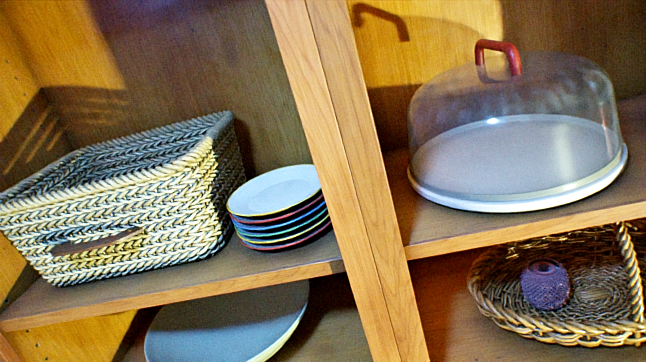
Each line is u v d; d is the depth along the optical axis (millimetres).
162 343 804
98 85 843
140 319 992
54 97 859
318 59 437
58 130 871
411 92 808
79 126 881
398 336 577
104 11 785
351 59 435
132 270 665
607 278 745
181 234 614
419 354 587
